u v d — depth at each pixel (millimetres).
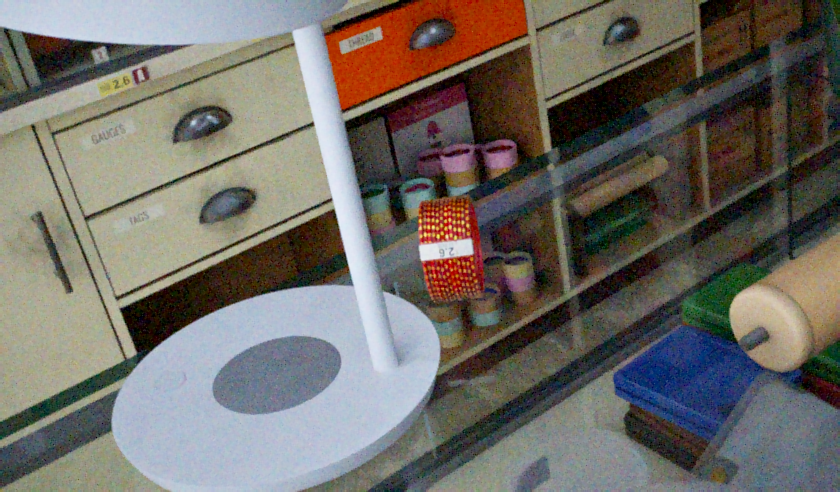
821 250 546
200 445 542
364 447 519
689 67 2292
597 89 2557
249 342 623
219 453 534
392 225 1949
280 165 1722
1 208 1472
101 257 1585
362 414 543
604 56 2094
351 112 1774
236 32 412
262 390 577
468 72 2176
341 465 517
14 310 1529
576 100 2525
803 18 2545
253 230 1730
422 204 635
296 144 1728
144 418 572
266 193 1723
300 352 604
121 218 1584
